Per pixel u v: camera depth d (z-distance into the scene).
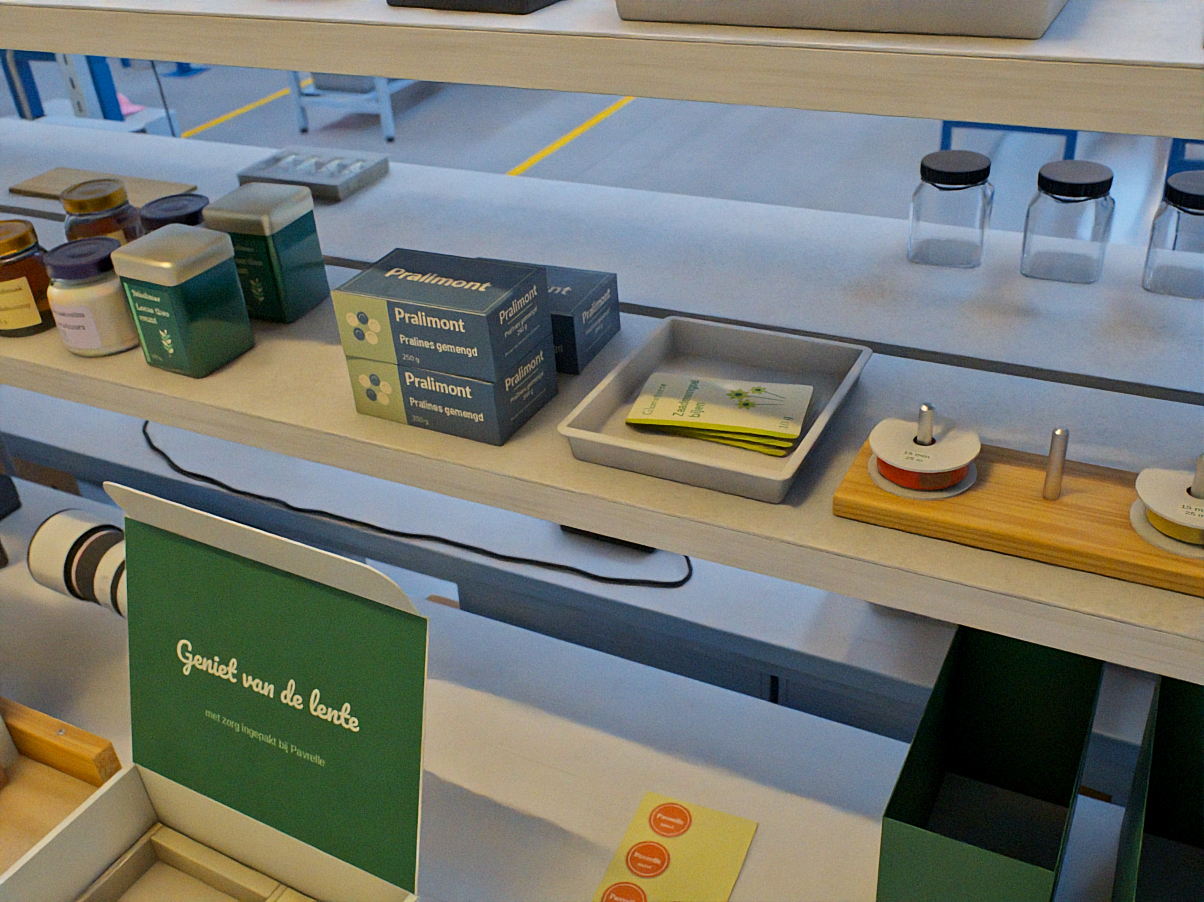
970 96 0.588
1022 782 1.088
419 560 1.499
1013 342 0.991
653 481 0.856
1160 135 0.558
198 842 1.072
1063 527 0.748
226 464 1.683
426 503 1.565
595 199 1.339
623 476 0.864
